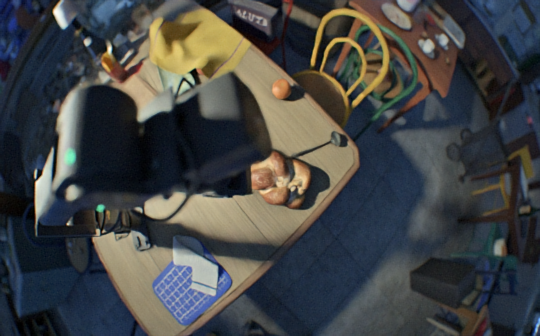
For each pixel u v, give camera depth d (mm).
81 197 60
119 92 82
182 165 116
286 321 1084
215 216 524
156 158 106
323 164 561
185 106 124
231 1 865
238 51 655
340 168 558
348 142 578
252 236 513
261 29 948
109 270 464
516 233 456
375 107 1459
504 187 820
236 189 238
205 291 464
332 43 795
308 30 1209
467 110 1522
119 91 82
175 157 102
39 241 589
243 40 667
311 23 1138
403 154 1366
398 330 1013
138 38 701
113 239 492
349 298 1117
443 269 862
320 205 534
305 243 1218
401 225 1235
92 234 188
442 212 1246
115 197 80
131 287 456
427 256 1163
